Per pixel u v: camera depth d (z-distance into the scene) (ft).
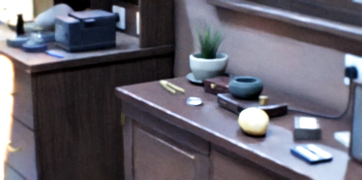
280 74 8.416
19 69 9.463
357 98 6.223
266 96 7.552
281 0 8.396
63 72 9.379
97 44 9.810
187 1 9.720
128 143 8.664
